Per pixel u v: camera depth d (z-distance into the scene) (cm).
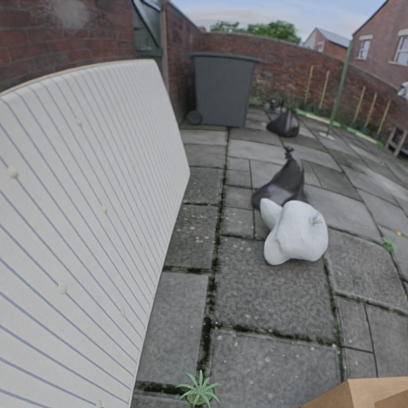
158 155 80.7
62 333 48.0
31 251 36.3
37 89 18.1
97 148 45.1
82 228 48.7
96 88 32.9
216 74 114.8
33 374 41.1
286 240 93.0
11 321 34.9
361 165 169.4
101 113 40.4
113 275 64.8
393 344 94.5
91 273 55.1
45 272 40.8
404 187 165.6
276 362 91.7
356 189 142.9
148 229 82.8
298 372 90.4
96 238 54.5
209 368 91.2
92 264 54.9
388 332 96.6
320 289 103.4
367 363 91.5
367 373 90.1
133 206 69.5
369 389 50.8
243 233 115.2
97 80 31.0
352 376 89.7
